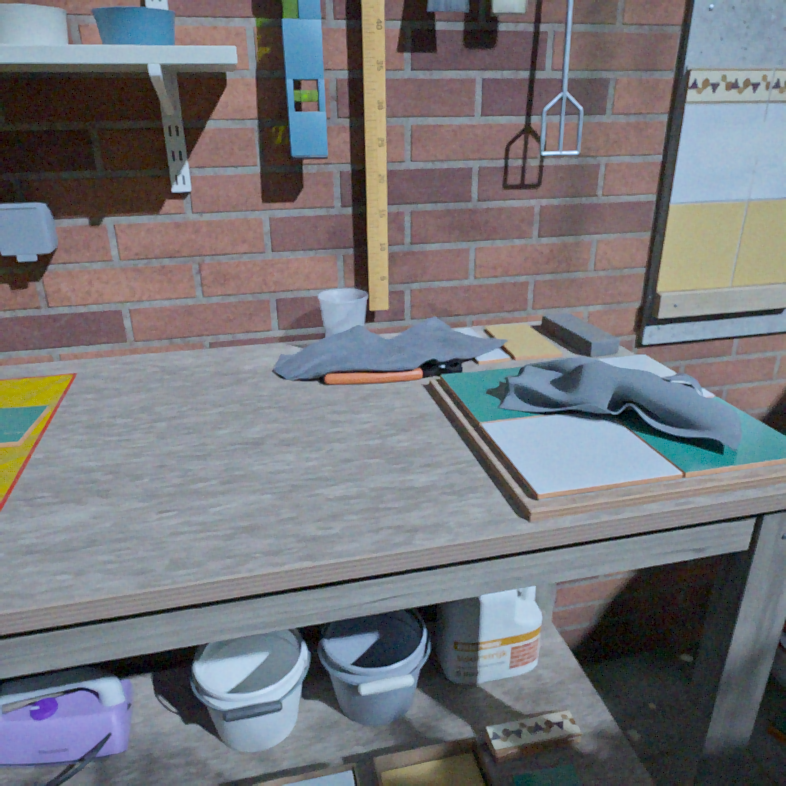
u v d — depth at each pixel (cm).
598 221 110.7
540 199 106.8
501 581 63.6
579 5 96.5
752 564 70.1
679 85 104.1
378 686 103.8
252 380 91.1
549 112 101.6
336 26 90.3
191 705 116.5
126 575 53.0
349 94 94.1
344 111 94.8
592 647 151.8
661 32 100.8
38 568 53.9
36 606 49.8
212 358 99.3
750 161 110.3
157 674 123.0
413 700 117.0
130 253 95.7
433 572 61.2
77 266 94.7
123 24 72.9
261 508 61.7
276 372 93.7
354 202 100.2
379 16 88.6
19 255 88.1
